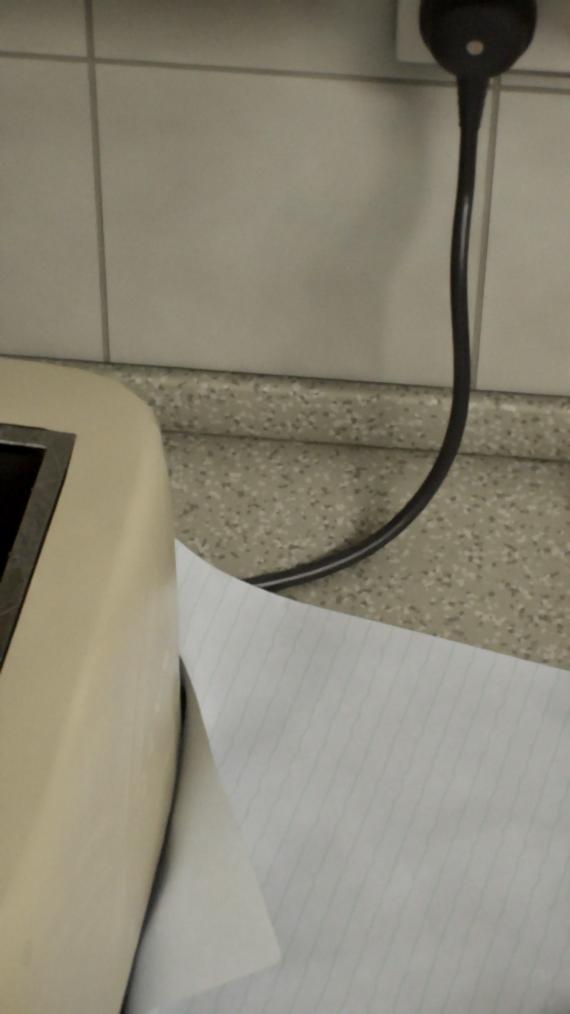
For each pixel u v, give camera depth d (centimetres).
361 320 104.1
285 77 96.3
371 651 99.9
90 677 74.9
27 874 69.8
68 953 74.3
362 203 100.0
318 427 107.5
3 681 74.1
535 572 103.1
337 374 106.3
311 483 106.6
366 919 90.9
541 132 96.9
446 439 101.5
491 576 103.0
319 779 95.4
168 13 94.8
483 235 100.5
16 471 81.9
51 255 103.4
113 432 81.6
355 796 94.9
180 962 87.0
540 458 107.5
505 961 89.8
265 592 101.5
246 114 97.6
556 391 105.7
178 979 86.7
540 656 100.0
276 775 95.5
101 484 79.9
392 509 105.6
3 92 98.1
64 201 101.4
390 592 102.3
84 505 79.2
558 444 106.8
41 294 104.9
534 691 98.6
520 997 88.5
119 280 103.9
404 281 102.5
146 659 81.3
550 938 90.5
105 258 103.2
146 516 80.1
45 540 78.1
